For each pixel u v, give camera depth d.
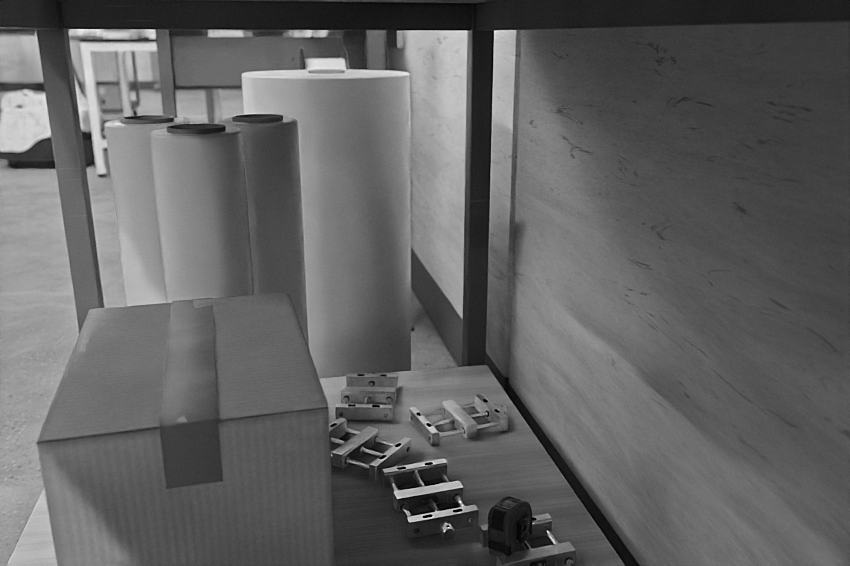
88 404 0.697
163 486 0.673
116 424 0.661
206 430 0.668
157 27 1.243
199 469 0.677
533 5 1.050
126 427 0.656
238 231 1.053
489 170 1.420
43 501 1.076
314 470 0.708
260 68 2.461
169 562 0.695
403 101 1.548
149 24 1.239
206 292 1.047
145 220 1.139
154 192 1.130
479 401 1.330
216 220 1.024
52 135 1.254
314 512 0.721
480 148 1.404
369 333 1.606
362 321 1.591
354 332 1.591
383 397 1.357
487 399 1.328
